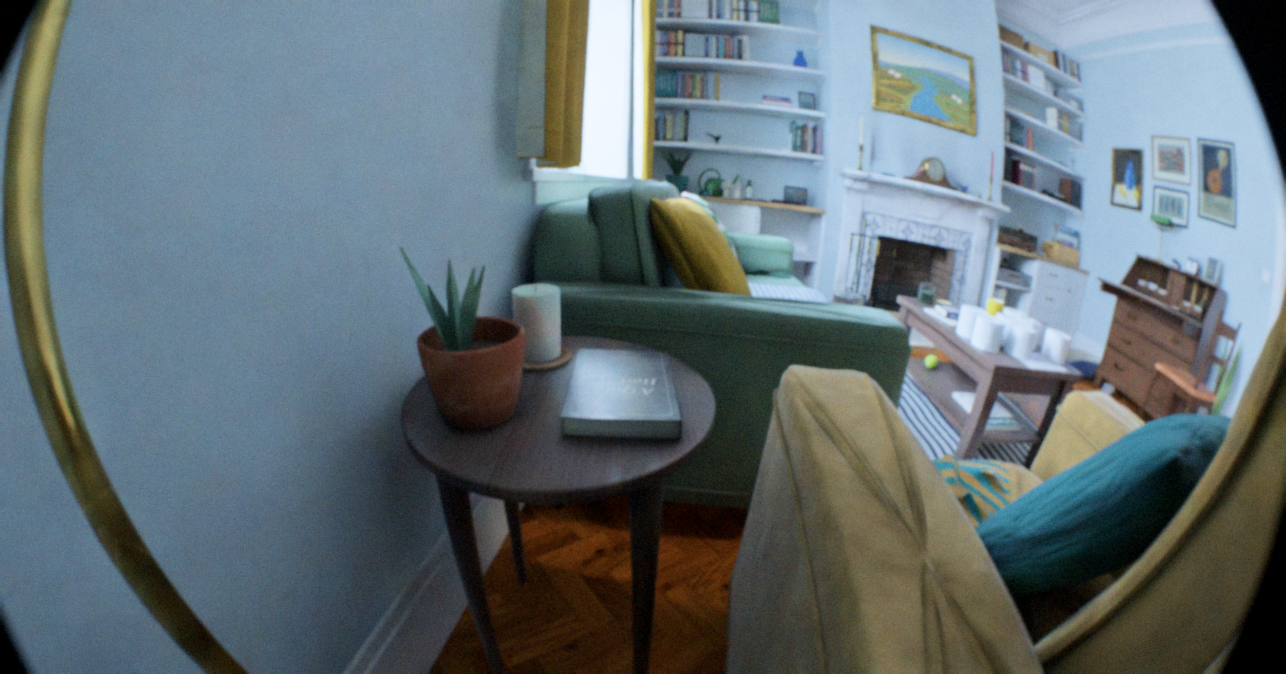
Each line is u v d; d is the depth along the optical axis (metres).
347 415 0.486
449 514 0.463
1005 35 1.824
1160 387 1.075
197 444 0.256
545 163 0.868
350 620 0.452
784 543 0.381
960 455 1.152
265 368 0.349
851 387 0.486
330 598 0.421
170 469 0.220
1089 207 2.025
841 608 0.214
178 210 0.217
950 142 2.232
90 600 0.088
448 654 0.656
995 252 2.394
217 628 0.230
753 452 0.876
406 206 0.567
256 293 0.329
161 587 0.082
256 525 0.321
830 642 0.211
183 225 0.226
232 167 0.267
